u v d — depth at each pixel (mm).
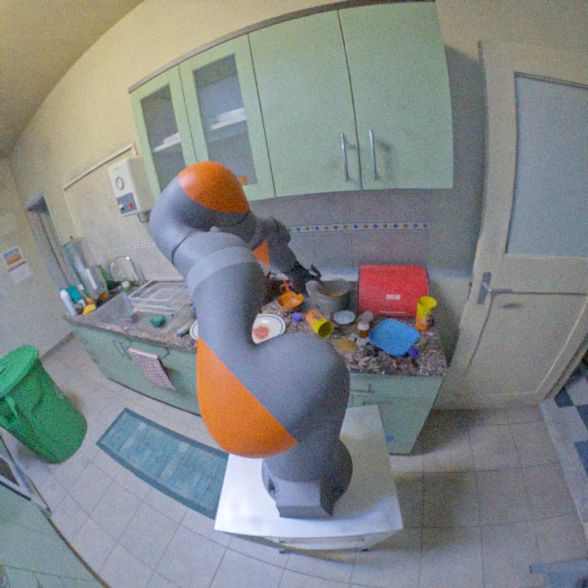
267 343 351
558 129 503
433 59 491
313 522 407
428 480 1017
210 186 421
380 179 753
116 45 898
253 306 367
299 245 1309
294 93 677
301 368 307
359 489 461
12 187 1912
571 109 438
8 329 1990
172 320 1333
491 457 992
